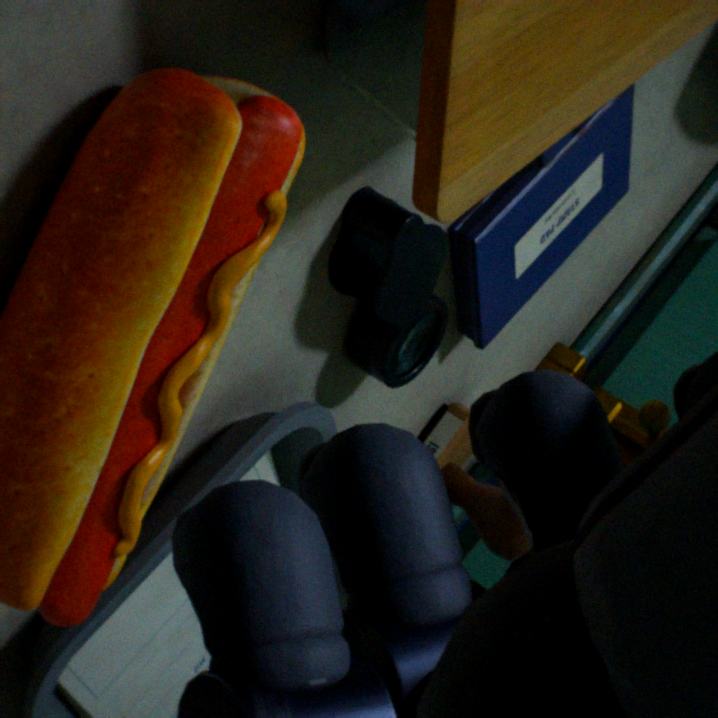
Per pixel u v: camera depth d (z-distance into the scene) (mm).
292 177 362
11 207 351
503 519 596
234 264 347
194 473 473
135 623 490
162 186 334
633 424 677
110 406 349
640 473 63
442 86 363
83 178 342
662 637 57
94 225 339
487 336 590
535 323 664
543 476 141
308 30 411
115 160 338
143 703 526
